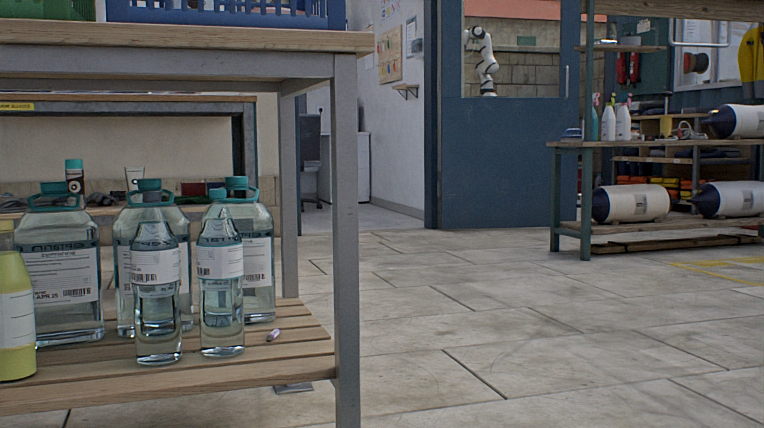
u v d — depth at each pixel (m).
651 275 3.320
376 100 6.751
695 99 6.622
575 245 4.264
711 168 6.371
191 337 1.488
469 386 1.862
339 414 1.248
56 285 1.387
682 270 3.436
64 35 1.034
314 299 2.891
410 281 3.234
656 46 3.720
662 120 3.981
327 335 1.476
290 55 1.160
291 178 1.800
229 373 1.242
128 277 1.446
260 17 1.176
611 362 2.049
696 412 1.672
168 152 4.482
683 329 2.391
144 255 1.251
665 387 1.840
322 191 7.261
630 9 3.685
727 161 5.832
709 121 4.039
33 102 2.557
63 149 4.298
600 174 7.758
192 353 1.360
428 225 5.097
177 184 4.497
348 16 7.482
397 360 2.085
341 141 1.195
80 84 1.636
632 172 7.207
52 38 1.030
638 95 7.409
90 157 4.348
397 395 1.802
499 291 3.002
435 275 3.370
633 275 3.324
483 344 2.248
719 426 1.591
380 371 1.988
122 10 1.104
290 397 1.795
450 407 1.718
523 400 1.759
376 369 2.006
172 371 1.279
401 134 6.068
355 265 1.225
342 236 1.212
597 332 2.373
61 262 1.388
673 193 6.128
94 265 1.424
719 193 4.039
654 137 3.790
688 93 6.663
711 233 4.715
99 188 4.361
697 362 2.042
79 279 1.406
